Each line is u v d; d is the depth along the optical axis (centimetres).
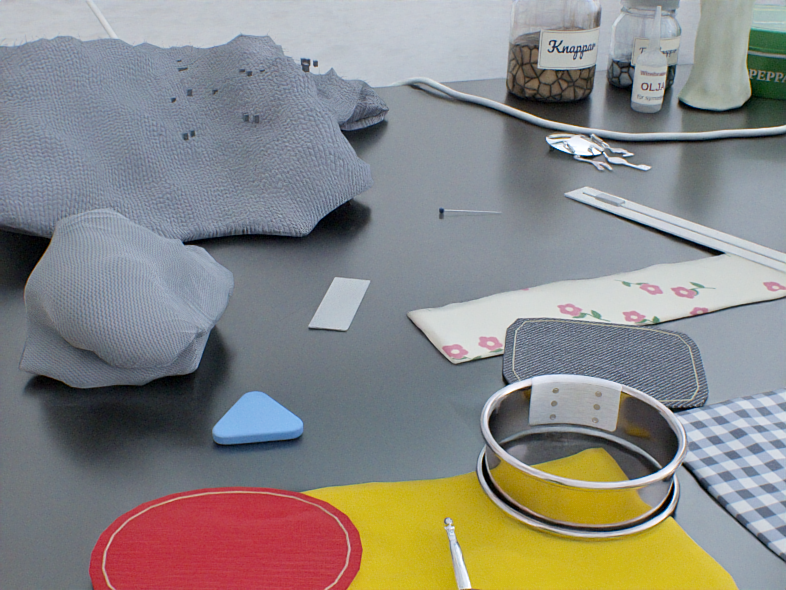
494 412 41.8
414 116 87.0
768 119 88.8
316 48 116.8
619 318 53.8
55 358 47.0
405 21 119.2
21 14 104.4
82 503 39.4
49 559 36.5
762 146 81.8
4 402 45.7
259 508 38.8
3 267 58.2
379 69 120.5
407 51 120.8
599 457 42.5
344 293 56.1
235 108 70.1
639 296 56.0
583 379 43.5
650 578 36.2
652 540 38.0
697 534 38.6
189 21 110.5
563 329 52.4
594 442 43.9
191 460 42.1
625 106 91.4
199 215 62.7
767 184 73.8
